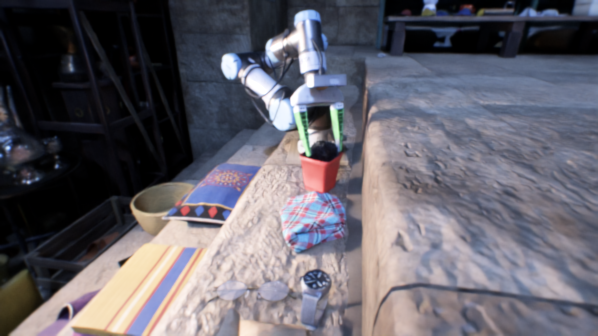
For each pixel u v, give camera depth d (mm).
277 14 2847
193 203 972
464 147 576
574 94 1015
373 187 495
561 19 1934
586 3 2230
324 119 955
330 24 3177
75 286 1008
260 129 1891
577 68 1606
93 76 1501
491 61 1906
